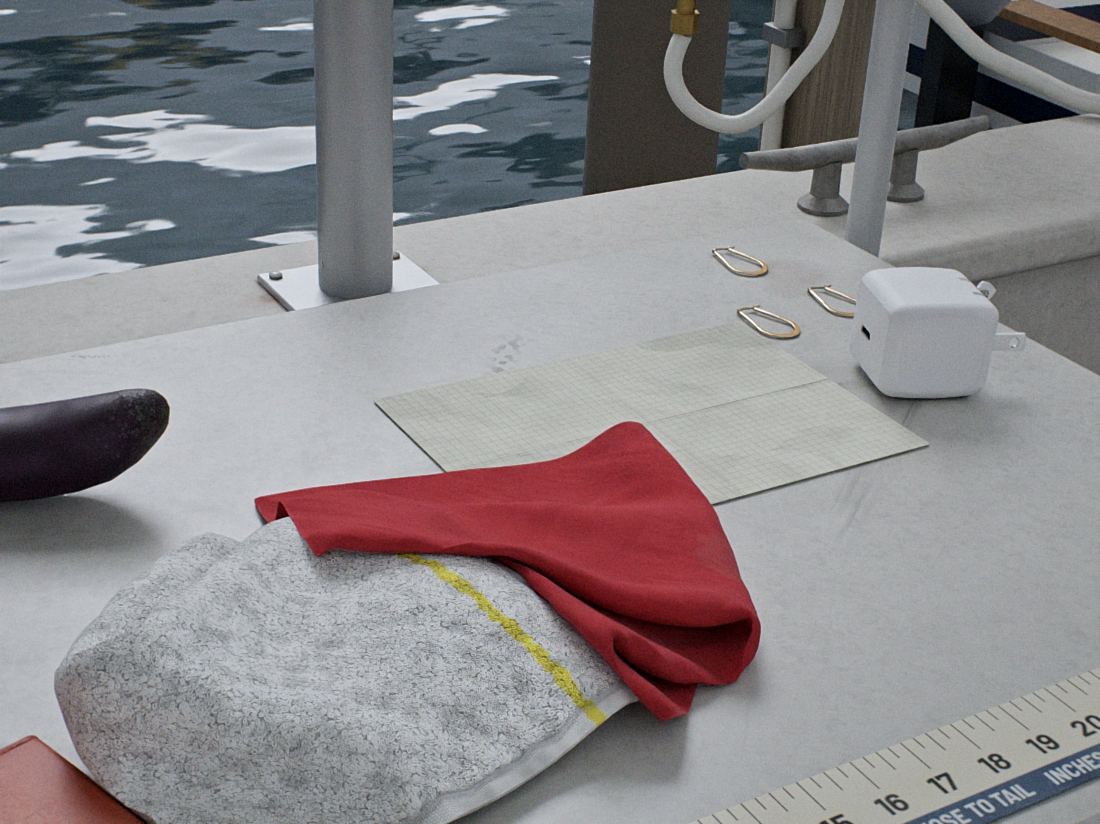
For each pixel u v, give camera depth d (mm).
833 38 1773
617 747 638
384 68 1072
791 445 857
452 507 758
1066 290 1423
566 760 629
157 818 570
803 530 785
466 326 972
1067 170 1460
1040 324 1424
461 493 798
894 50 1094
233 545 697
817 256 1093
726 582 710
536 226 1285
